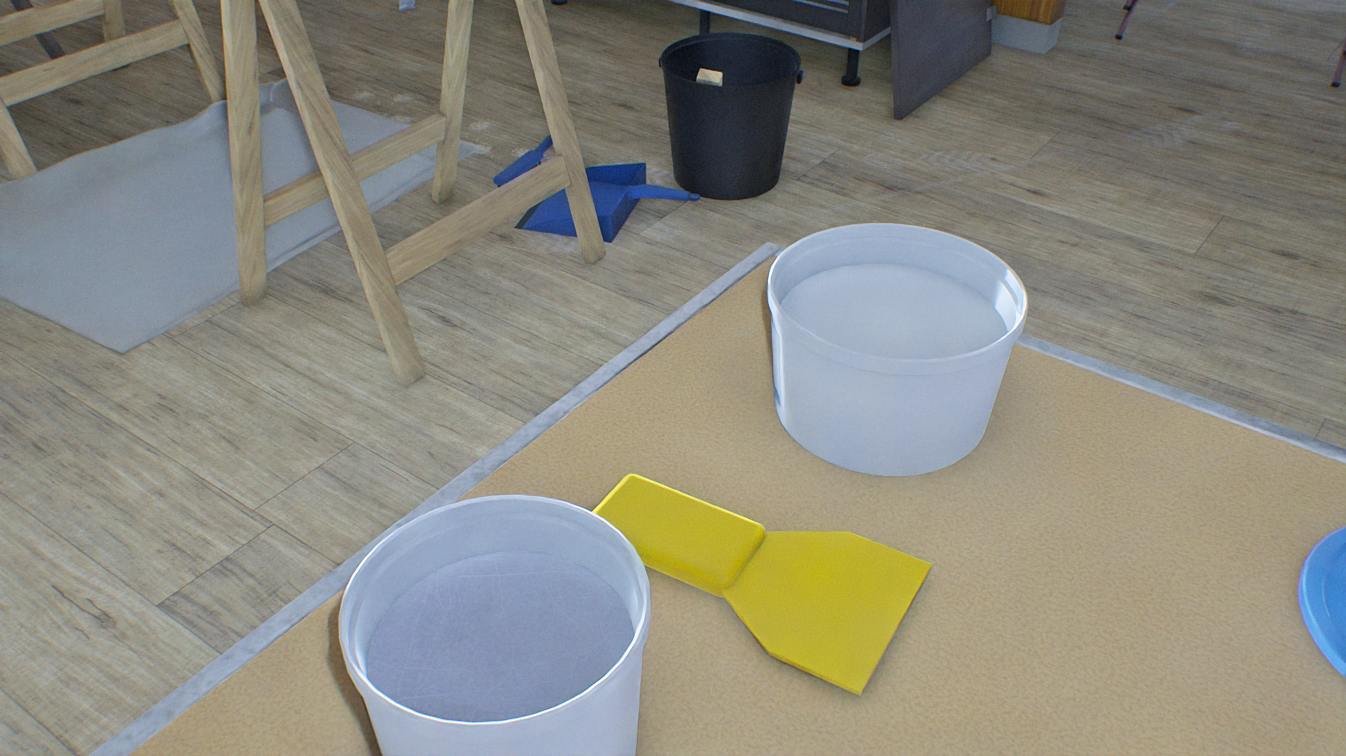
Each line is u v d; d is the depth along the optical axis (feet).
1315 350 6.689
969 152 8.643
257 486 5.767
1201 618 1.671
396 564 1.410
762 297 2.321
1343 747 1.504
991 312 1.962
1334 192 8.158
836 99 9.377
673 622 1.661
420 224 7.793
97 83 9.557
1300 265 7.407
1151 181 8.288
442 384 6.419
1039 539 1.793
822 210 7.957
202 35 8.937
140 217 7.814
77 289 7.098
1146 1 11.112
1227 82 9.633
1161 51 10.152
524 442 1.967
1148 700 1.559
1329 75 9.737
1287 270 7.361
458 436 6.071
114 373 6.489
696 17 10.791
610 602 1.420
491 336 6.779
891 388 1.778
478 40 10.334
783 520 1.824
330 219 7.794
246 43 5.845
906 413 1.809
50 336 6.765
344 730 1.518
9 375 6.473
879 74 9.770
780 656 1.582
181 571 5.321
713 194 8.039
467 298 7.092
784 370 1.911
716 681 1.580
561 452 1.950
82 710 4.727
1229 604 1.692
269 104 9.085
